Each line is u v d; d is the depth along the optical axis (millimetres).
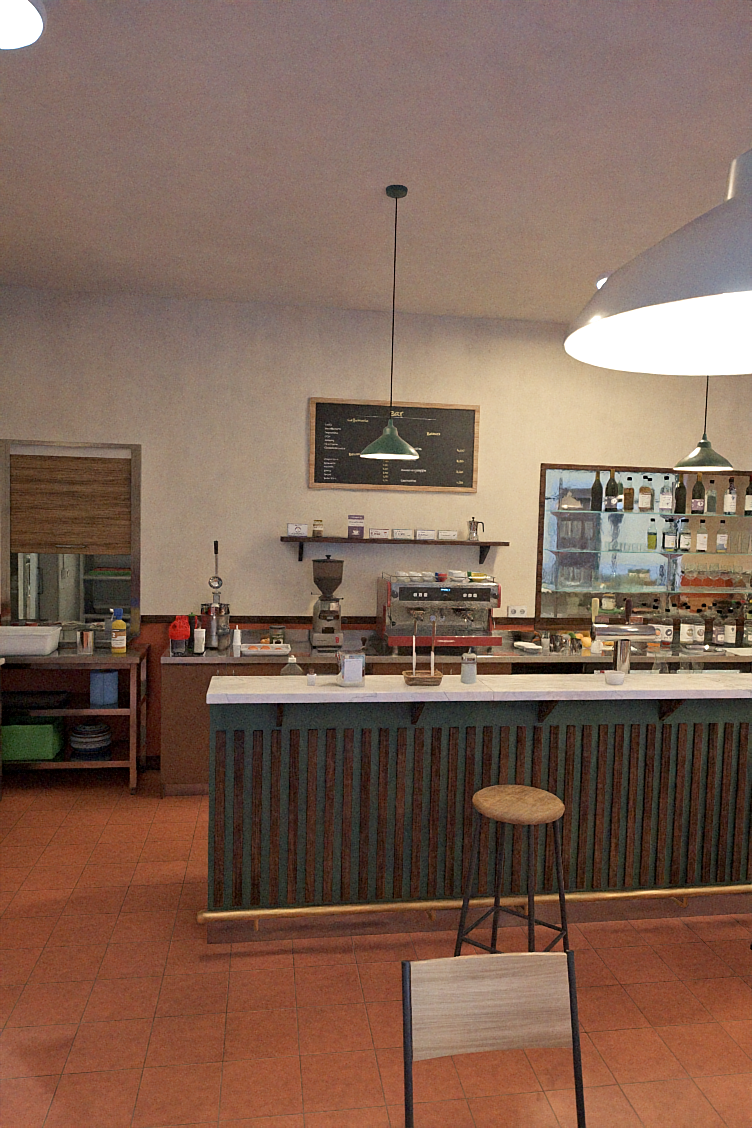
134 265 4485
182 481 5230
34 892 3591
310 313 5281
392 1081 2451
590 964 3127
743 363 973
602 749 3395
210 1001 2827
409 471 5448
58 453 5098
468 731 3296
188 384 5192
